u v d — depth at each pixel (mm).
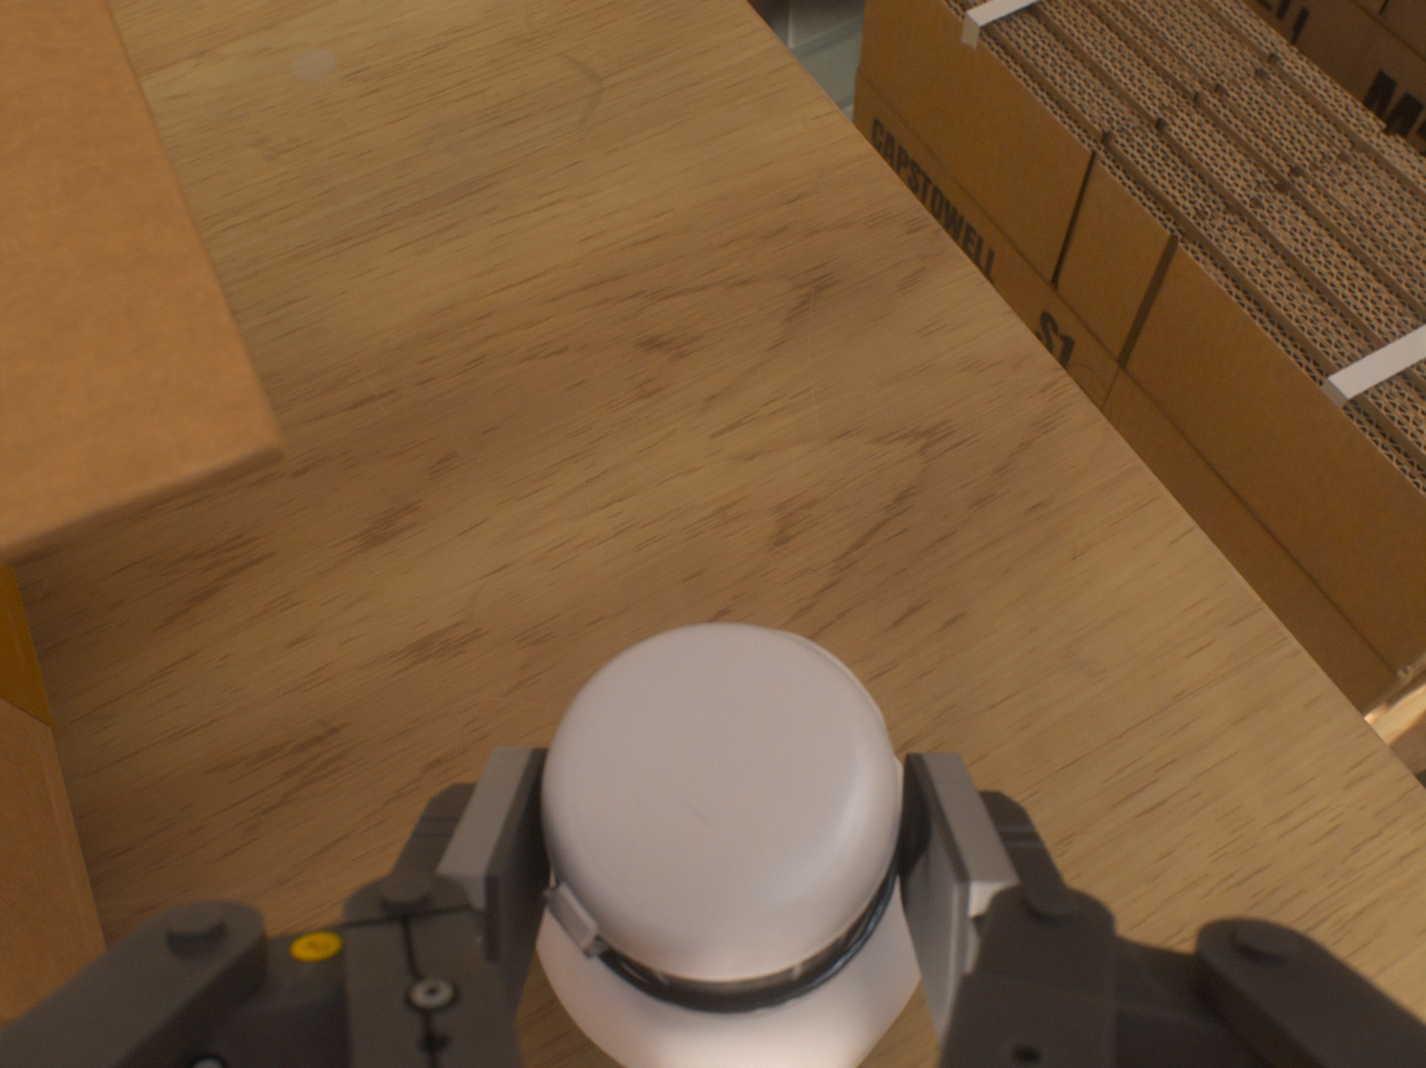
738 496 304
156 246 140
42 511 122
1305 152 555
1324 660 587
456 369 327
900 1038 244
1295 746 267
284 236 353
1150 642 280
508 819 139
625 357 326
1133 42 599
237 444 127
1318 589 566
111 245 140
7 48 156
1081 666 278
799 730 145
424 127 370
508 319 334
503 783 149
